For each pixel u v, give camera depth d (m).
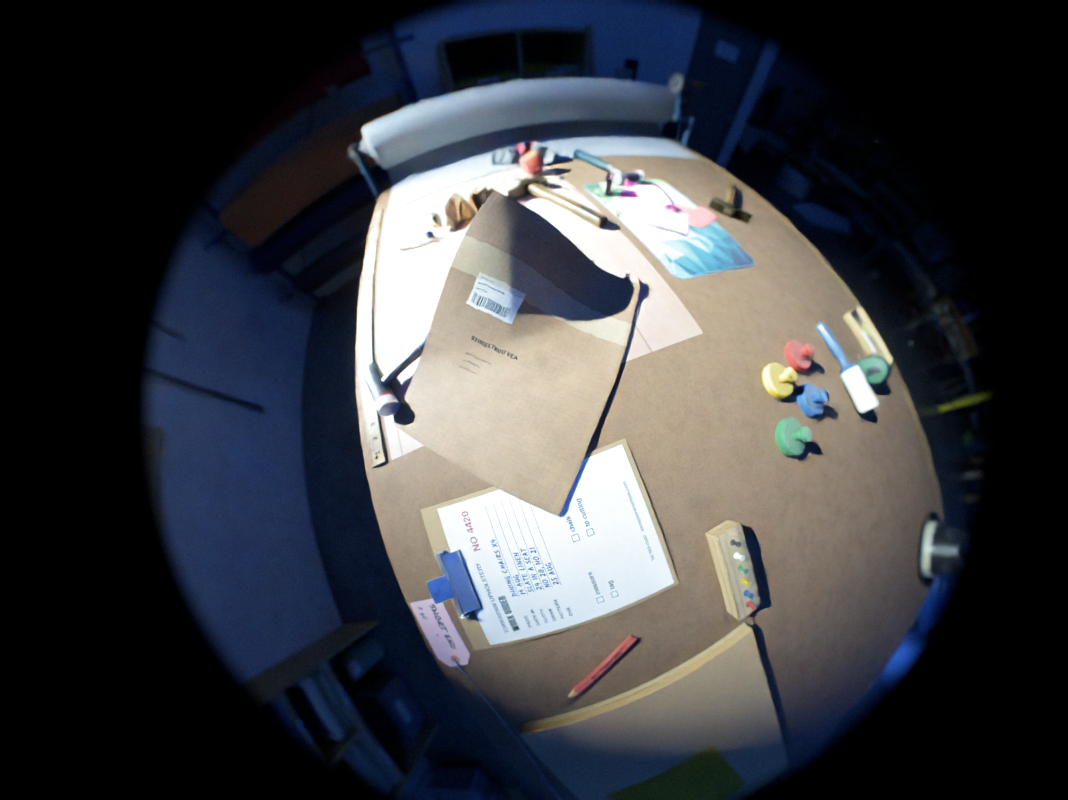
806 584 0.235
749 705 0.163
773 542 0.260
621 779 0.129
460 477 0.291
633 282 0.360
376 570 0.984
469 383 0.321
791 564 0.248
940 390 1.375
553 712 0.194
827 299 0.407
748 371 0.336
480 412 0.309
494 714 0.190
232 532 0.488
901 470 0.275
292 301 1.260
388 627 0.884
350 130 0.487
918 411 1.262
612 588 0.250
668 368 0.334
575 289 0.338
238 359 0.737
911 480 0.265
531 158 0.453
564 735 0.167
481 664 0.217
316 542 0.994
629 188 0.478
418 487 0.286
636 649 0.226
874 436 0.302
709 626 0.231
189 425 0.390
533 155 0.449
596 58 0.664
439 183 0.526
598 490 0.285
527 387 0.319
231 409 0.661
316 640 0.625
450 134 0.475
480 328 0.311
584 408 0.311
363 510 1.078
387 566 0.996
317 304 1.546
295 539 0.854
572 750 0.156
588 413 0.310
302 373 1.321
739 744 0.134
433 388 0.317
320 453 1.161
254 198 0.416
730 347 0.348
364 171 0.444
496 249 0.260
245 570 0.473
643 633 0.233
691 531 0.272
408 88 0.518
